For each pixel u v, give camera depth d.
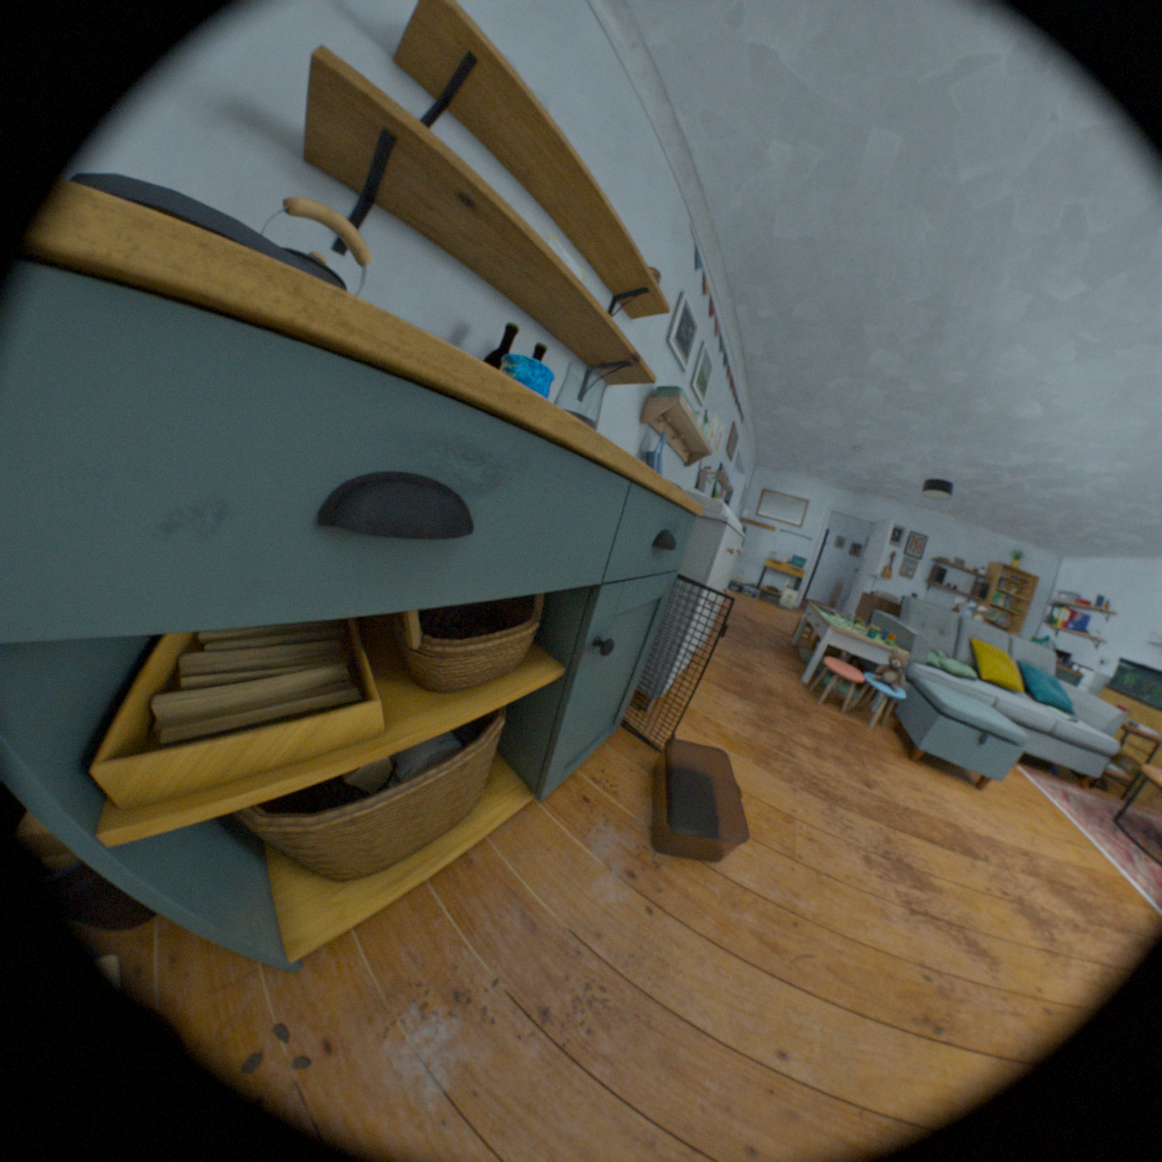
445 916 0.212
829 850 0.425
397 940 0.146
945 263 0.491
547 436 0.218
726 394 2.008
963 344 0.765
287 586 0.093
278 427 0.074
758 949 0.218
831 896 0.300
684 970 0.192
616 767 0.680
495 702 0.298
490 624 0.427
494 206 0.235
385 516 0.117
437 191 0.198
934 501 2.699
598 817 0.507
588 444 0.250
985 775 0.504
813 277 0.955
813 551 4.148
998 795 0.446
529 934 0.226
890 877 0.306
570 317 0.518
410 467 0.138
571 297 0.446
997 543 2.319
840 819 0.524
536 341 0.580
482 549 0.203
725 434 2.318
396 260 0.274
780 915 0.280
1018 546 2.092
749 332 1.612
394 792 0.211
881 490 3.322
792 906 0.295
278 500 0.082
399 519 0.123
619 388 0.912
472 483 0.178
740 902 0.319
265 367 0.060
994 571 2.255
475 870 0.309
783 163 0.472
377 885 0.189
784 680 1.487
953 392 1.094
